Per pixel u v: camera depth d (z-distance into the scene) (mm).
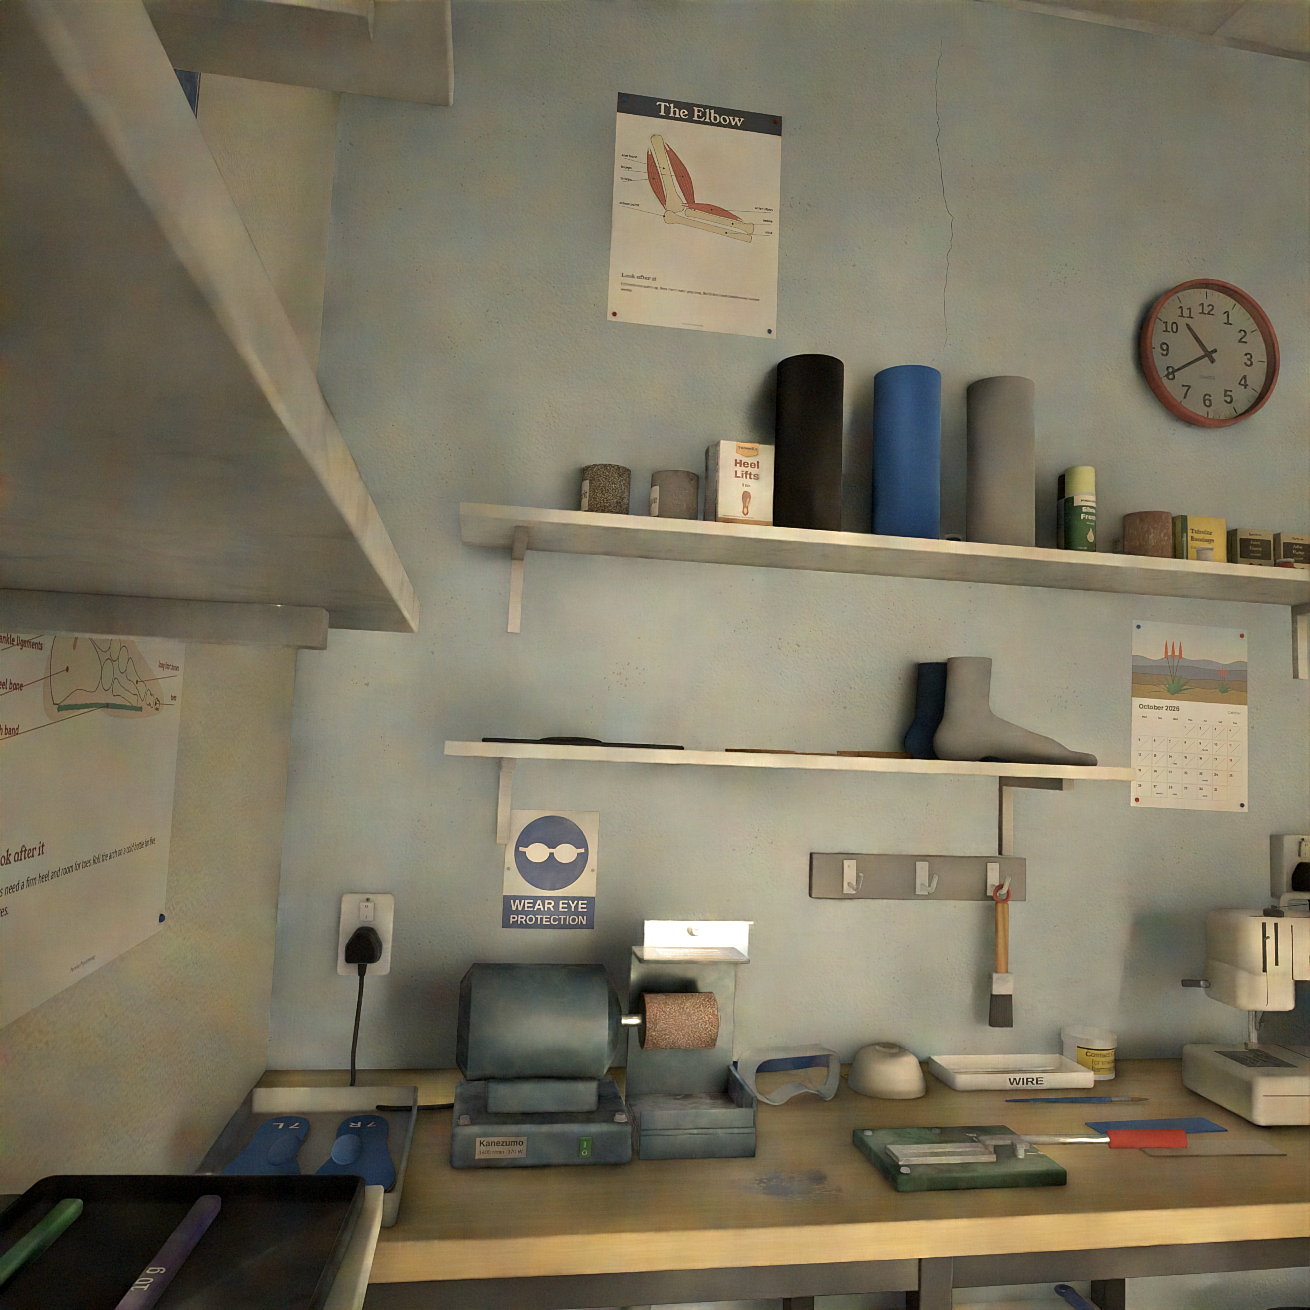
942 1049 1698
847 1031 1673
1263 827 1840
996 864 1722
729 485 1539
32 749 671
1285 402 1931
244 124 1106
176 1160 1067
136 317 159
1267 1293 1759
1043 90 1902
